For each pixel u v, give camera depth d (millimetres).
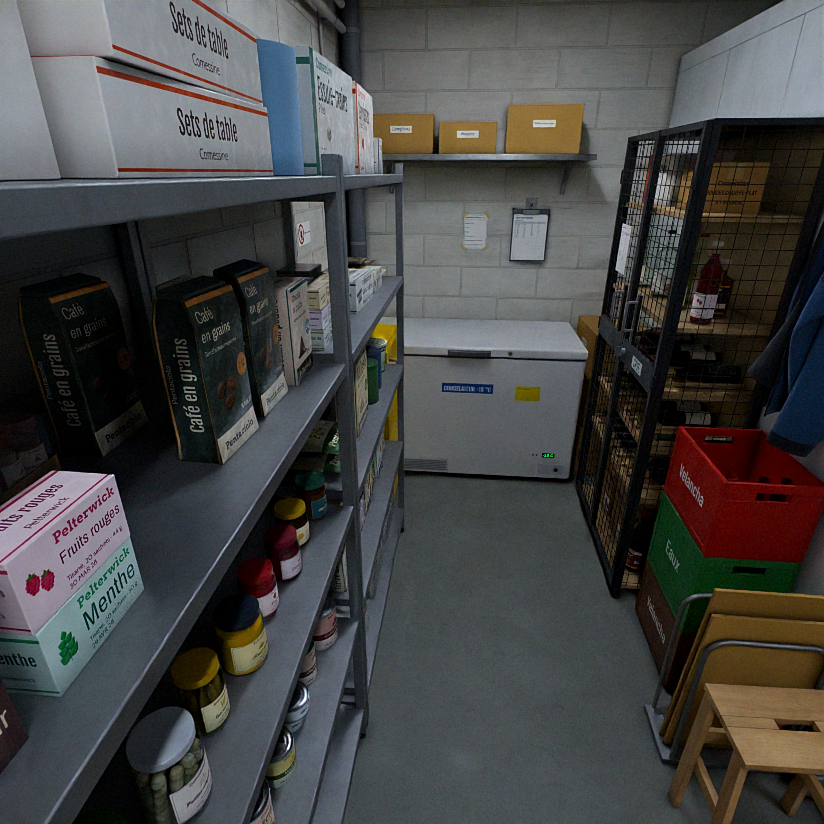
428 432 3238
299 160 965
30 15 465
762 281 1977
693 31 2867
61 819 377
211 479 770
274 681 922
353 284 1630
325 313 1322
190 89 619
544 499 3147
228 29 713
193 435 792
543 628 2257
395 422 2909
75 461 816
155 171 561
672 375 2120
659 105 3022
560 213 3310
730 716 1358
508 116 2890
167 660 510
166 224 1371
